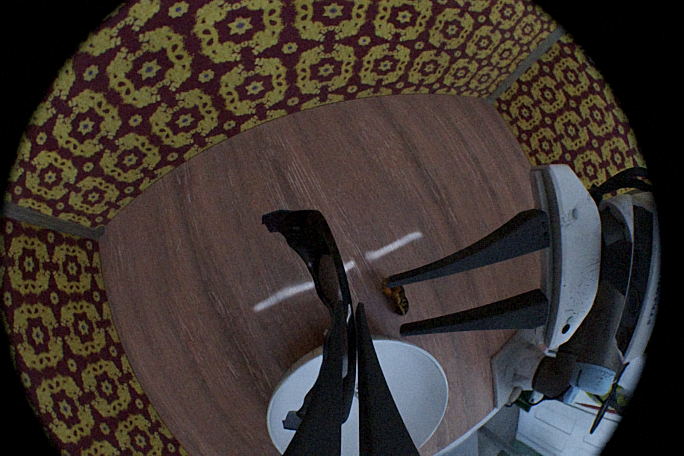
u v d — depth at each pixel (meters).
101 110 0.092
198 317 0.302
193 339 0.298
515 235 0.080
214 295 0.308
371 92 0.348
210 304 0.306
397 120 0.364
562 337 0.069
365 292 0.329
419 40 0.197
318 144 0.343
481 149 0.384
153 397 0.272
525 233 0.077
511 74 0.258
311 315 0.320
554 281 0.075
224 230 0.318
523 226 0.076
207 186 0.320
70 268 0.177
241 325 0.308
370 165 0.348
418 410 0.250
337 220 0.334
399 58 0.249
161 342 0.289
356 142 0.350
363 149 0.350
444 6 0.099
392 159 0.353
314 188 0.335
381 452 0.051
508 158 0.396
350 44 0.202
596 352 0.052
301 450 0.051
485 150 0.385
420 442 0.206
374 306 0.329
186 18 0.063
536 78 0.191
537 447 0.682
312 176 0.337
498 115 0.417
